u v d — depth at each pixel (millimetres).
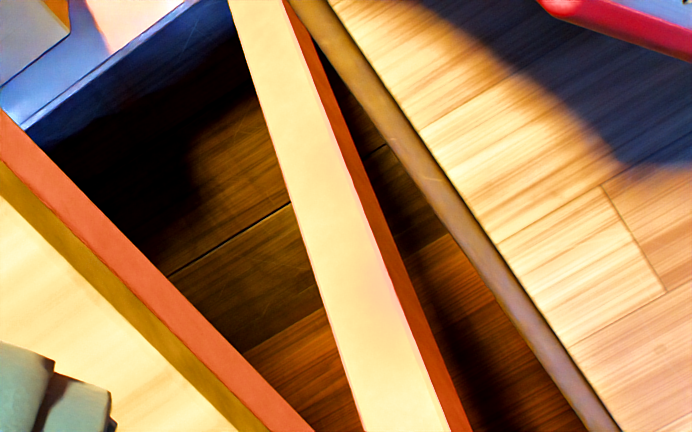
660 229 314
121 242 327
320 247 598
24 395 73
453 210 308
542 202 309
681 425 341
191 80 1072
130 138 1091
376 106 294
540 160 304
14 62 778
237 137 1098
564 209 310
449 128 298
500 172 304
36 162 312
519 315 322
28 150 313
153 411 306
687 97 299
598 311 323
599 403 337
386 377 520
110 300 296
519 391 918
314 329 1077
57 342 296
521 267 316
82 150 1093
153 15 881
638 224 313
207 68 1068
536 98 297
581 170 306
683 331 328
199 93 1077
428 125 298
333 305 567
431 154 302
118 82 1068
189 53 1061
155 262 1146
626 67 295
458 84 294
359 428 977
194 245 1141
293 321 1147
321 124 661
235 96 1081
